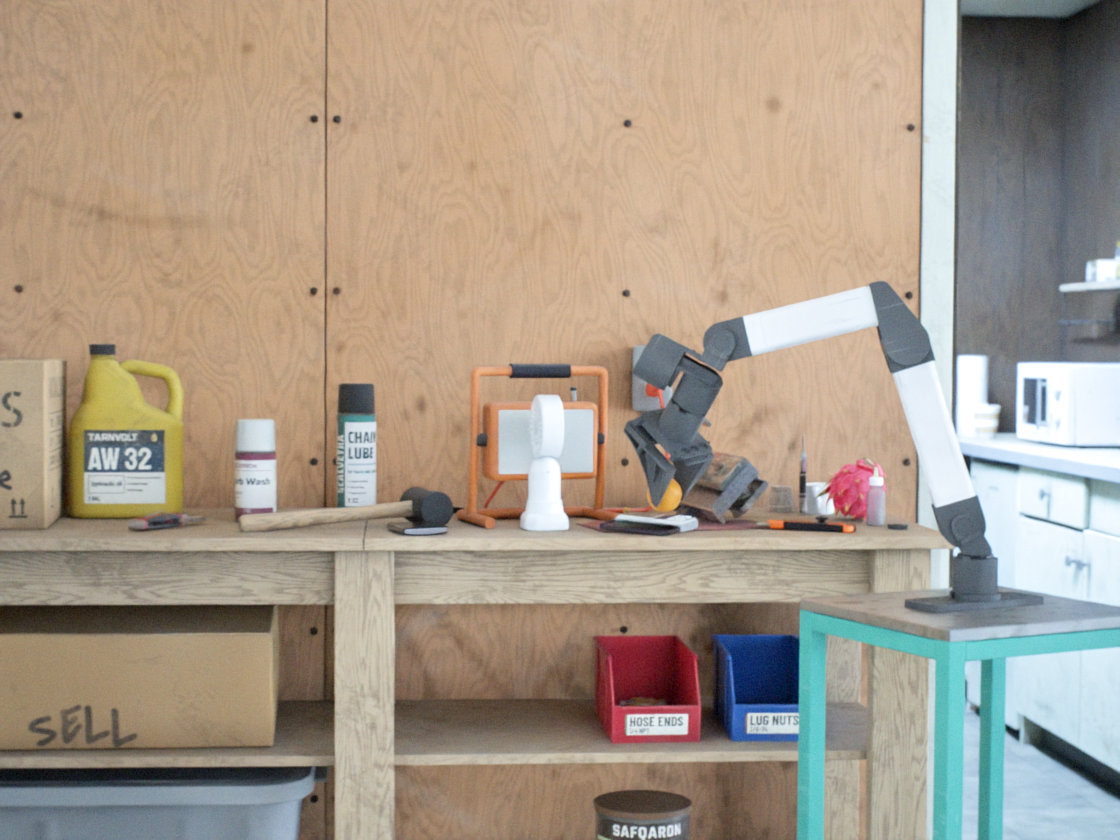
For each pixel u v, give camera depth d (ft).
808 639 8.657
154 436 9.928
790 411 10.944
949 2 10.909
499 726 10.032
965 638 7.779
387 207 10.722
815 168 10.900
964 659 7.781
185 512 10.347
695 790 10.988
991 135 22.063
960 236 22.081
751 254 10.891
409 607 10.819
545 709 10.513
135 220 10.617
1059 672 17.330
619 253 10.832
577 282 10.820
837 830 10.788
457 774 10.878
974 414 20.732
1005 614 8.203
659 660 10.491
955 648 7.757
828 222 10.918
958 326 22.120
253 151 10.652
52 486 9.531
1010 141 22.083
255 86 10.639
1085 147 21.479
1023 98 22.075
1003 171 22.090
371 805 9.174
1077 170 21.734
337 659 9.133
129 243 10.619
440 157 10.733
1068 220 22.027
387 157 10.711
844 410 10.968
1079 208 21.669
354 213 10.709
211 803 9.287
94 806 9.267
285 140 10.663
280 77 10.647
